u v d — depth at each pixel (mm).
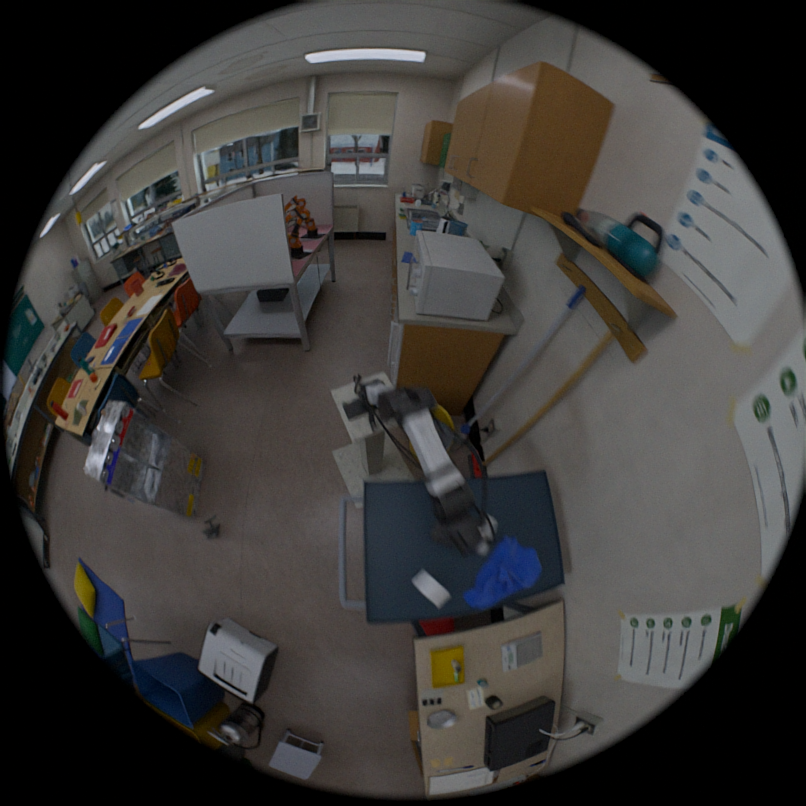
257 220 1052
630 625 276
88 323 1987
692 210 183
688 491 283
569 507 728
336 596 1076
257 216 1030
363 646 901
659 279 369
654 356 427
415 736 386
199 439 1462
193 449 1406
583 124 314
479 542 425
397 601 545
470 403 1814
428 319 1106
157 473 898
